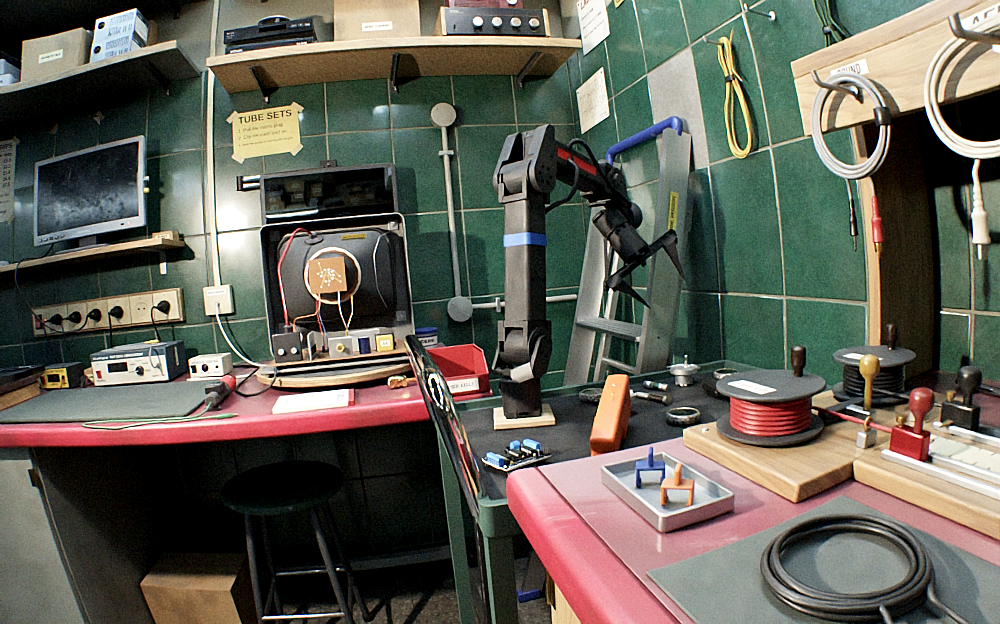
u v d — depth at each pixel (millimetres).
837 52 393
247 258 1508
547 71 1618
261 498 1101
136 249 1300
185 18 1405
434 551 1592
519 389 785
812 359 785
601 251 1419
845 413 398
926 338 515
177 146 1439
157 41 1391
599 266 1421
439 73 1566
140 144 1301
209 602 1170
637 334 1090
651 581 257
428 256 1619
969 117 425
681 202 1064
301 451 1570
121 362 1214
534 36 1393
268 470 1283
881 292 486
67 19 1200
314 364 1102
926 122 486
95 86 1248
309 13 1495
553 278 1703
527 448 633
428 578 1647
